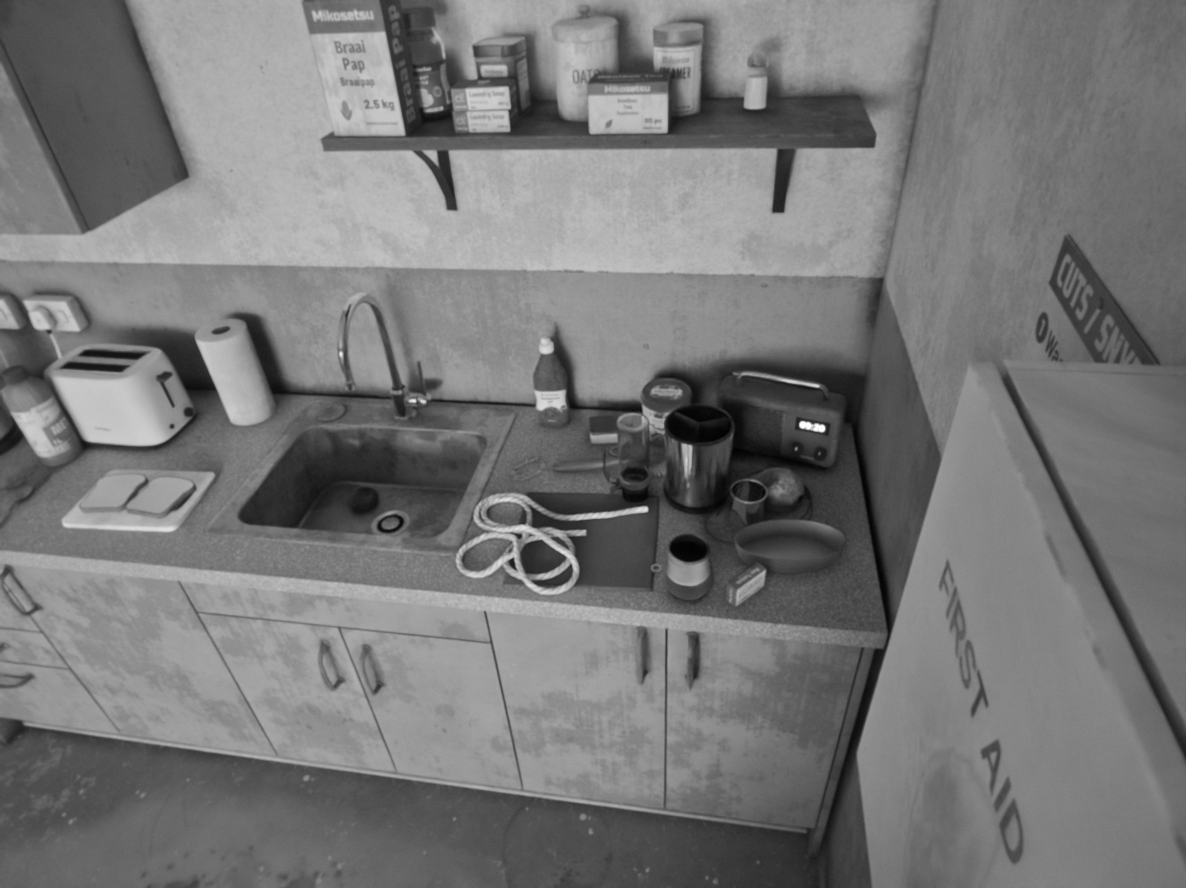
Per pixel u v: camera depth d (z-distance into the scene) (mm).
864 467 1584
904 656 594
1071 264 673
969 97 1006
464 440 1760
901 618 611
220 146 1557
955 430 500
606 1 1283
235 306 1798
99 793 2040
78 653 1786
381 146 1255
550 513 1494
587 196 1496
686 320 1626
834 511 1472
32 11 1226
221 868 1866
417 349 1788
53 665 1842
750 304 1580
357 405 1859
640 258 1557
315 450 1827
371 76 1197
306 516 1798
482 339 1741
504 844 1879
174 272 1767
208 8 1395
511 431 1742
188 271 1759
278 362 1881
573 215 1524
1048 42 755
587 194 1493
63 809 2008
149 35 1442
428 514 1783
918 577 568
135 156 1459
